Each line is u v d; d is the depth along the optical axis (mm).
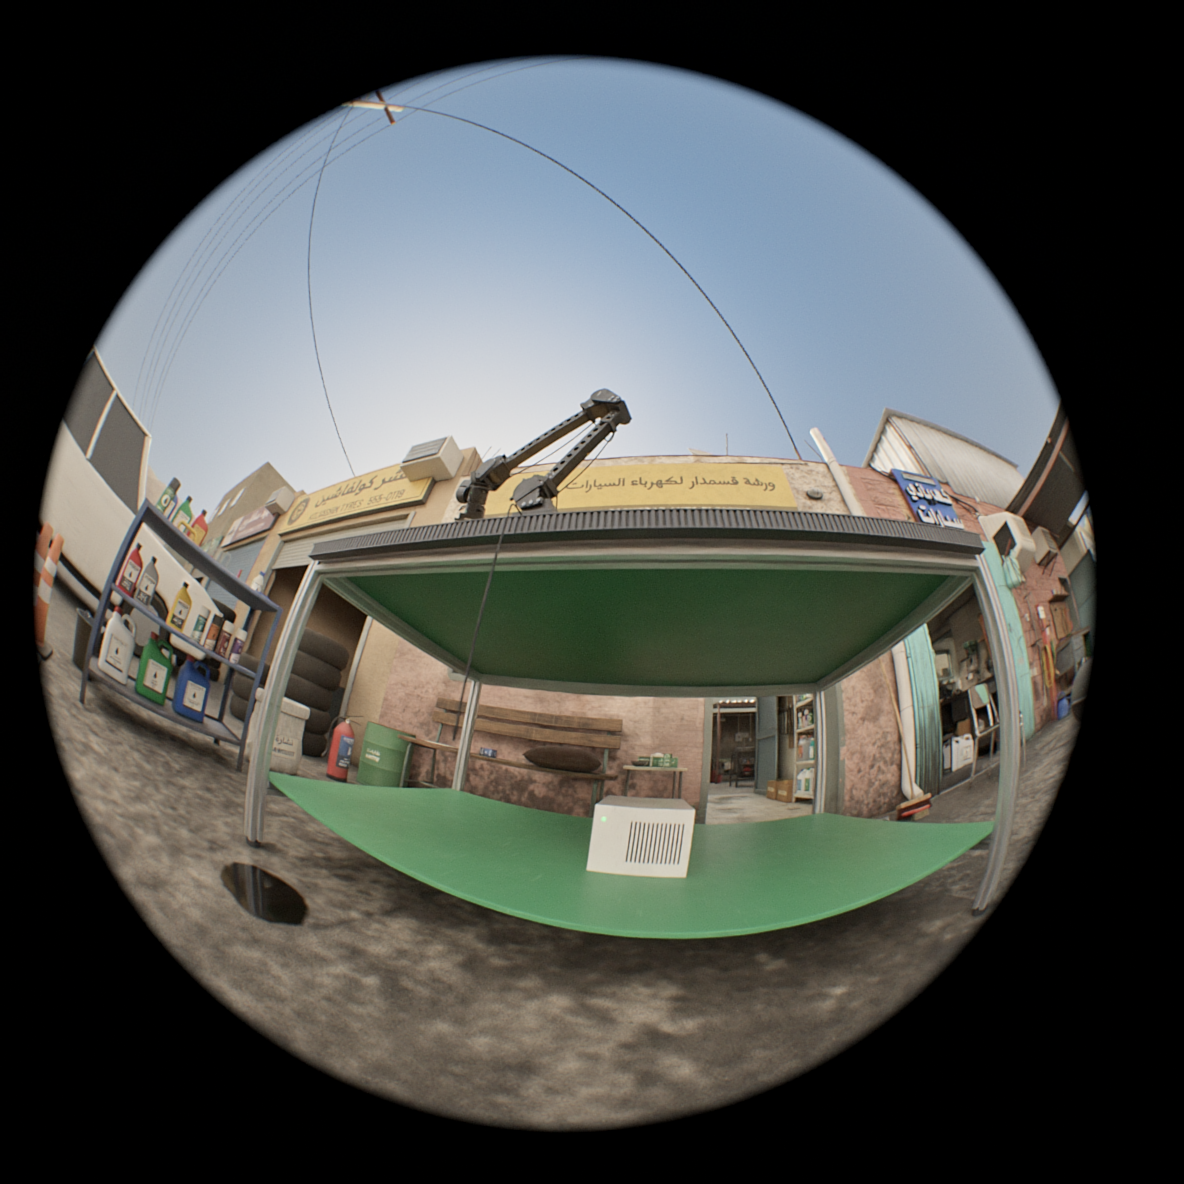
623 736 2026
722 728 9628
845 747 1542
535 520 599
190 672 784
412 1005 182
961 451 2156
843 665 1063
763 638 918
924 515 1986
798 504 2520
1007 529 1185
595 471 3133
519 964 392
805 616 761
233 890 211
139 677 487
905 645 1608
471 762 2154
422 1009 180
